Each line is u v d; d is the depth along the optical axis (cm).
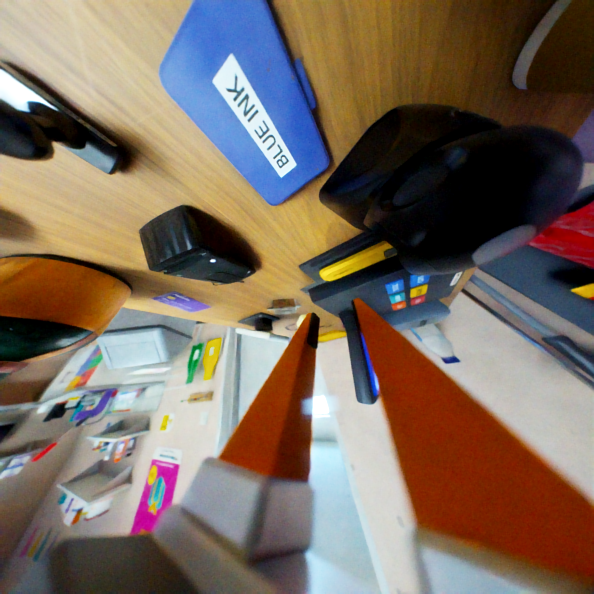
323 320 53.1
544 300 54.5
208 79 8.2
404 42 8.8
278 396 5.9
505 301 44.4
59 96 8.8
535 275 58.7
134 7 7.1
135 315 98.4
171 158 11.7
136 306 28.8
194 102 8.8
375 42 8.7
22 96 8.1
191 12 6.7
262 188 13.2
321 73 9.3
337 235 20.7
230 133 10.1
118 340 89.0
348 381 75.4
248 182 13.8
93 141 9.8
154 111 9.7
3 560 155.3
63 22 7.1
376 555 47.9
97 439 140.8
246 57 7.8
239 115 9.5
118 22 7.3
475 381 54.5
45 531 148.5
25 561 141.8
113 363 90.3
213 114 9.3
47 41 7.4
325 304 30.2
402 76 9.9
